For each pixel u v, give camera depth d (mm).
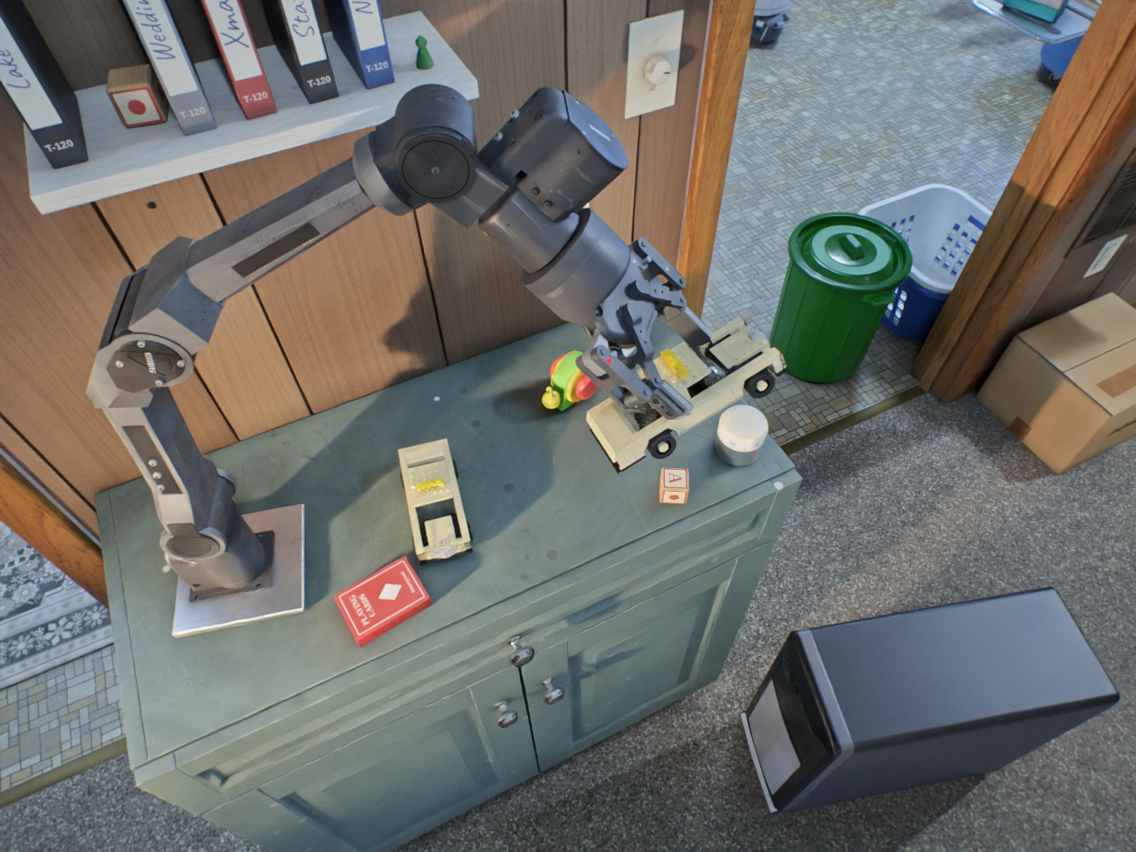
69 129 568
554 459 1008
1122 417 1829
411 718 980
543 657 1035
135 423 649
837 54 3326
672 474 949
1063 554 1845
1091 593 1783
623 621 1075
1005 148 2877
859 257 1920
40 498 945
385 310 987
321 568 917
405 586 880
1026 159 1632
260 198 800
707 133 998
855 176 2786
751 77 3221
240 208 798
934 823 1496
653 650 1246
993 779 1543
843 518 1916
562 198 512
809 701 1191
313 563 921
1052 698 1169
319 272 900
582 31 827
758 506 988
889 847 1472
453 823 1510
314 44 602
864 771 1282
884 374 2204
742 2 879
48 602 1810
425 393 1081
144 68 607
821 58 3308
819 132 2963
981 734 1196
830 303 1927
